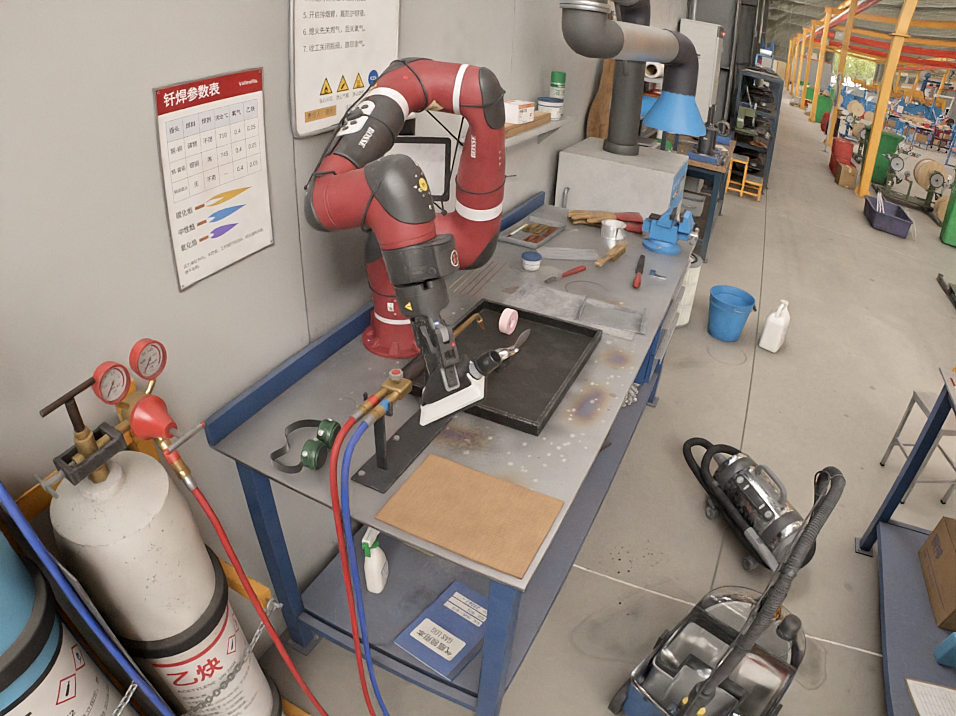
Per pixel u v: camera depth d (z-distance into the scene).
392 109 0.991
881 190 7.892
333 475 1.043
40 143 0.703
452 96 1.060
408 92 1.039
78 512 0.730
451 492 1.150
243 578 0.977
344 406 1.373
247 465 1.184
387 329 1.556
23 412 0.793
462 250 1.355
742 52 12.669
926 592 1.626
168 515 0.797
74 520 0.721
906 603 1.595
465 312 1.790
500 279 2.002
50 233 0.768
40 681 0.601
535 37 2.227
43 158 0.716
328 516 1.827
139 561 0.743
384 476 1.175
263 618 1.041
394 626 1.601
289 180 1.269
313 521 1.752
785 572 0.983
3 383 0.748
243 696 1.033
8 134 0.655
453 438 1.296
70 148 0.753
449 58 1.707
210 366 1.207
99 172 0.821
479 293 1.904
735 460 2.156
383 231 0.816
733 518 2.023
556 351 1.619
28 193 0.711
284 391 1.409
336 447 1.032
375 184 0.787
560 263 2.147
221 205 1.103
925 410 2.165
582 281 2.024
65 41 0.683
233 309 1.228
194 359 1.158
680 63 2.261
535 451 1.271
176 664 0.865
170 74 0.880
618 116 2.717
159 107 0.883
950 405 1.623
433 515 1.095
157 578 0.771
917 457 1.762
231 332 1.241
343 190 0.815
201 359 1.177
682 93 2.359
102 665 0.968
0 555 0.561
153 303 1.019
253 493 1.314
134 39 0.784
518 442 1.294
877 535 1.911
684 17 5.443
